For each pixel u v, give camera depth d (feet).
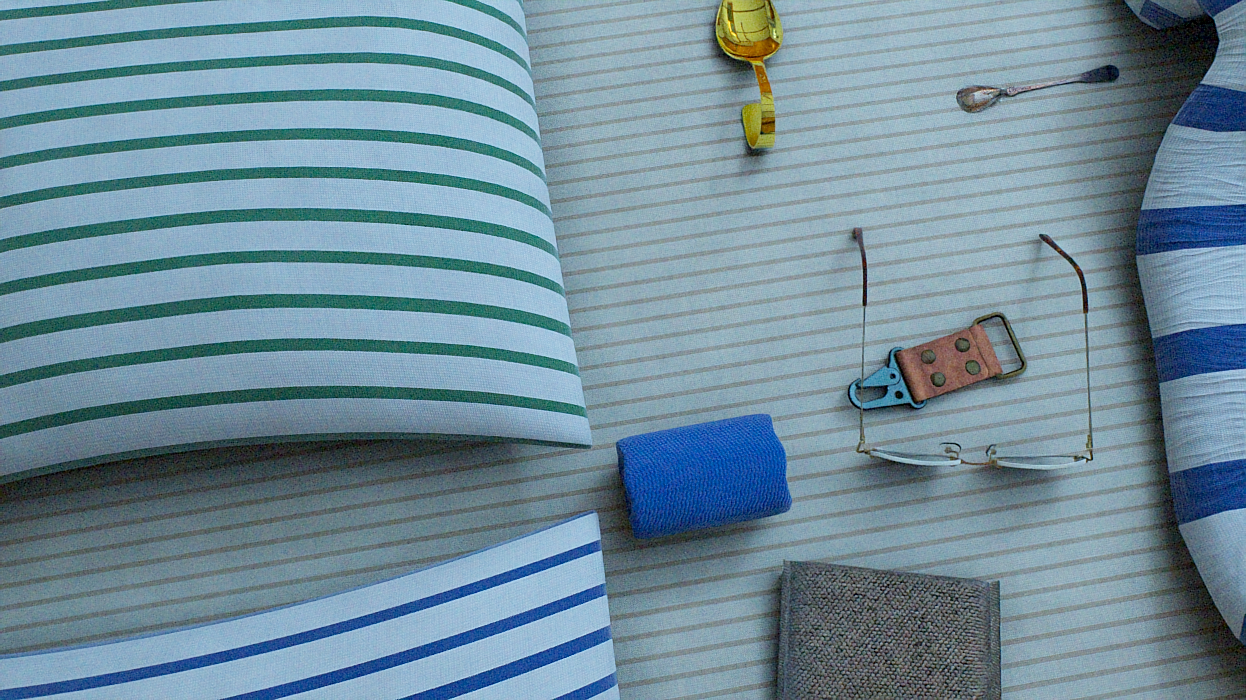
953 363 1.944
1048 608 1.850
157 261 1.601
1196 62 2.161
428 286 1.656
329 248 1.622
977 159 2.089
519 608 1.591
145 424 1.656
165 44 1.674
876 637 1.760
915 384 1.927
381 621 1.559
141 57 1.666
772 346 1.973
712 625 1.830
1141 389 1.964
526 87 1.845
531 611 1.595
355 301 1.631
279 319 1.611
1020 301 2.007
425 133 1.679
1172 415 1.883
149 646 1.569
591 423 1.930
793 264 2.017
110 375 1.623
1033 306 2.005
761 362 1.965
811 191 2.059
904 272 2.016
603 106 2.102
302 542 1.861
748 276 2.010
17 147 1.629
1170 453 1.875
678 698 1.793
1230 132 1.864
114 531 1.872
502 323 1.696
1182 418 1.865
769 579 1.855
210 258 1.599
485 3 1.810
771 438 1.757
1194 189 1.898
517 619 1.579
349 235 1.628
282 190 1.618
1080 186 2.079
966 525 1.889
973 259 2.028
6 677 1.557
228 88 1.652
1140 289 2.021
